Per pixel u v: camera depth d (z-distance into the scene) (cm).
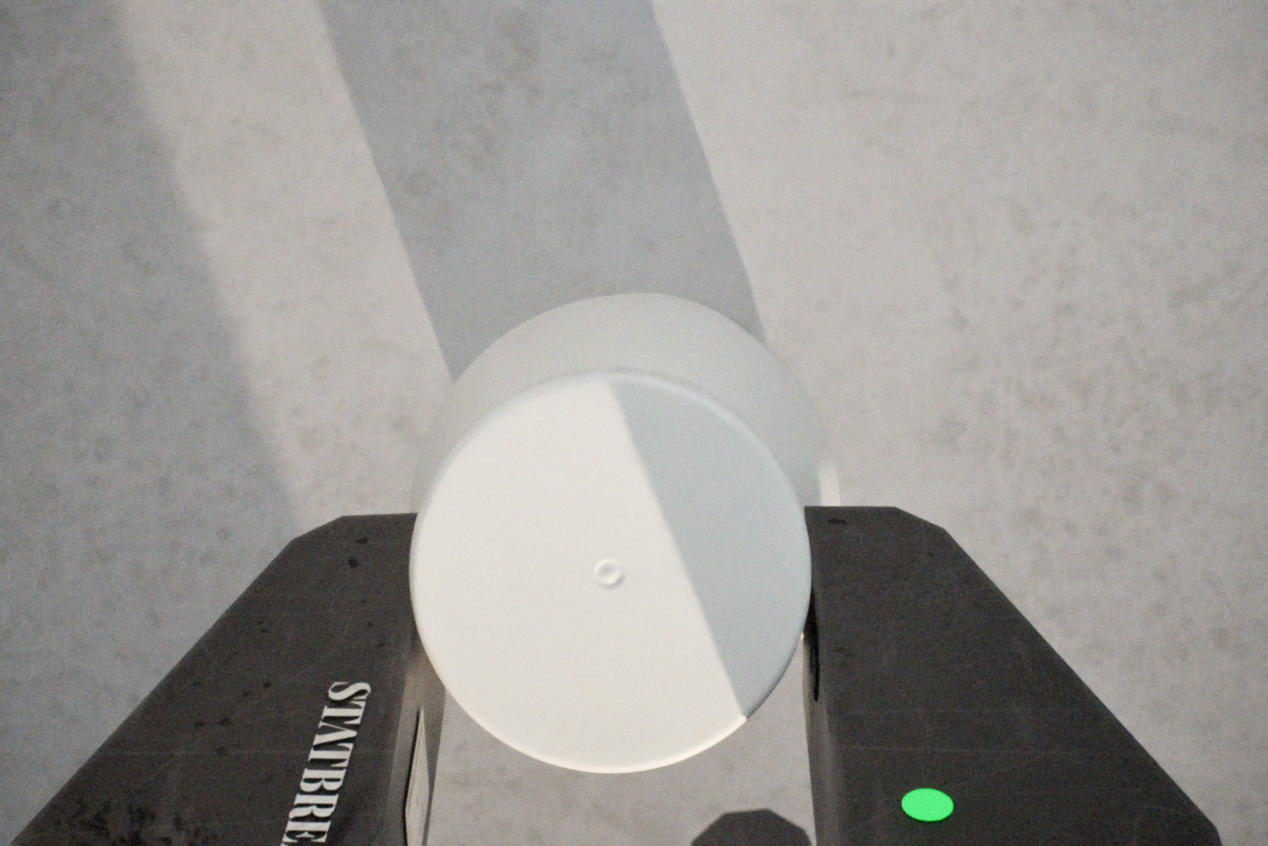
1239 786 43.3
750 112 42.9
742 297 43.1
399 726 23.6
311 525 43.5
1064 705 23.5
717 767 43.5
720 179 43.0
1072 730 23.2
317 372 43.3
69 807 22.6
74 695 43.7
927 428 43.1
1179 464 43.0
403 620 25.1
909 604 25.2
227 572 43.5
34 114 43.2
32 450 43.5
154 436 43.4
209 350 43.3
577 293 43.1
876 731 23.2
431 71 43.0
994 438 43.1
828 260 43.0
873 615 25.0
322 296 43.2
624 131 43.0
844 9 42.8
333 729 23.5
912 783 22.5
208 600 43.6
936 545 26.2
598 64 42.9
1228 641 43.2
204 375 43.4
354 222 43.2
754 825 10.7
